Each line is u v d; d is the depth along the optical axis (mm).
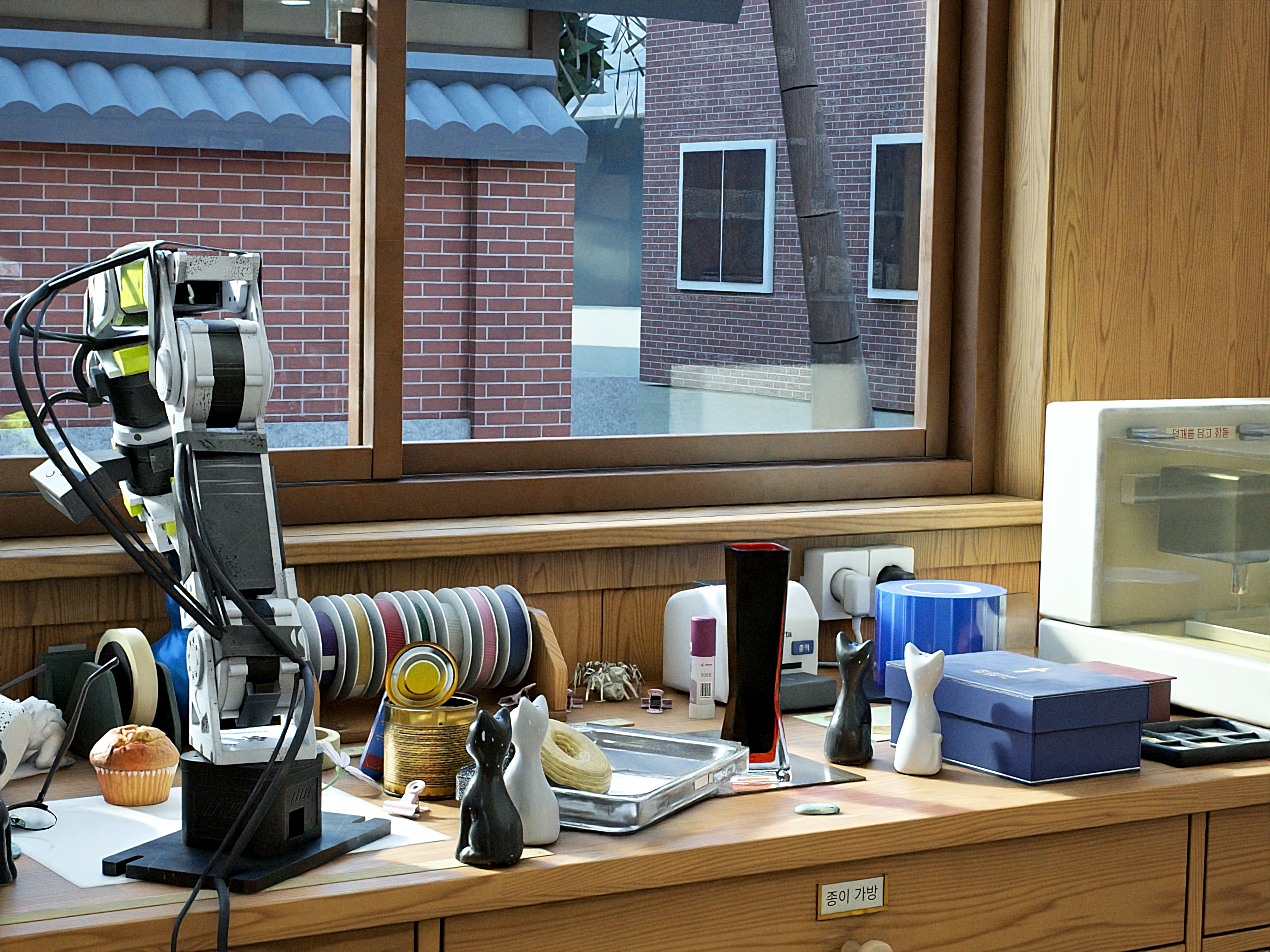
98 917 1680
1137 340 2961
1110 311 2935
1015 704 2153
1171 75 2951
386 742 2068
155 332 1931
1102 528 2581
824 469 2838
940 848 2036
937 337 2961
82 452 2168
